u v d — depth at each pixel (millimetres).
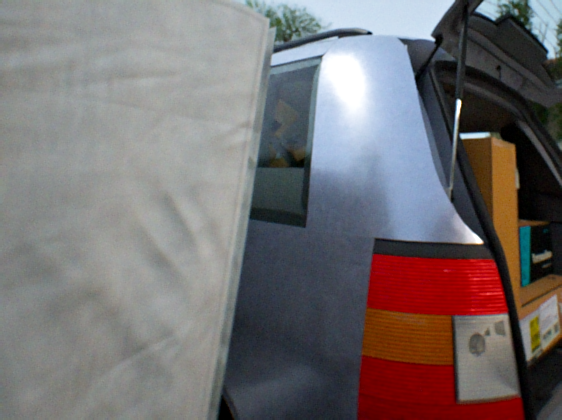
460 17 1272
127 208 438
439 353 763
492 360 832
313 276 900
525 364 857
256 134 617
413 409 736
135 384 428
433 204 891
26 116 386
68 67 415
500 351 826
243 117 571
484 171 1290
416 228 861
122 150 436
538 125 2109
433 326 778
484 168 1293
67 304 383
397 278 816
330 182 986
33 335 364
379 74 1166
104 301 412
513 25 1521
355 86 1152
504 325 825
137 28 465
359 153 997
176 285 465
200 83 525
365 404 756
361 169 967
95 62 431
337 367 800
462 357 813
